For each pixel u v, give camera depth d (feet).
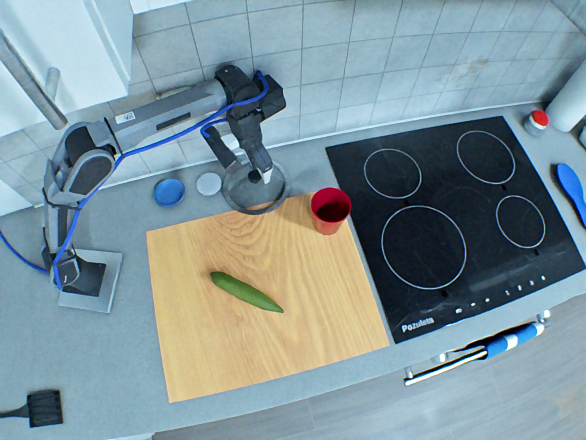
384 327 2.392
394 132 3.093
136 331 2.362
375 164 2.922
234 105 1.898
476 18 2.165
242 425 4.655
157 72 1.999
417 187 2.834
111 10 0.802
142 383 2.215
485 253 2.597
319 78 2.421
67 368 2.230
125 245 2.630
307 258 2.593
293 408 4.763
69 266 2.001
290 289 2.496
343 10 1.935
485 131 3.104
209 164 2.936
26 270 2.528
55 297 2.445
